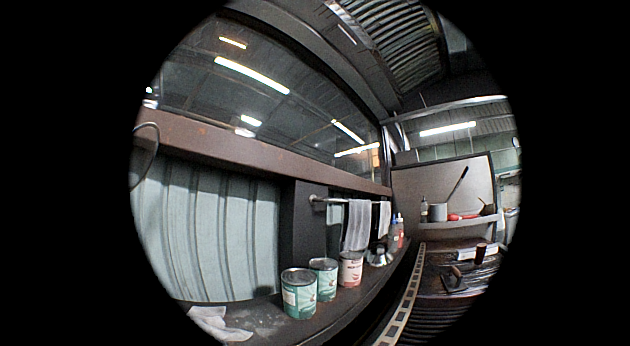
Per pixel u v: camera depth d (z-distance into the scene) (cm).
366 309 66.3
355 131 316.4
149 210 10.5
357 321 65.4
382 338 10.3
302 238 35.8
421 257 49.1
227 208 29.0
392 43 50.3
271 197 39.9
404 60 61.5
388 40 48.8
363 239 50.0
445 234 67.8
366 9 31.7
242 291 24.8
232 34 41.1
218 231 26.3
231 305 14.3
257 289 29.0
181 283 11.3
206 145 19.4
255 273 30.5
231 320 9.8
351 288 30.0
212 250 22.9
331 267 27.1
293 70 153.3
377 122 113.8
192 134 16.9
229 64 93.4
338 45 46.9
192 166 22.8
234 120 303.9
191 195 22.4
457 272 24.6
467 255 36.3
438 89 73.6
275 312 17.1
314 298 19.4
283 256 35.2
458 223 53.4
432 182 85.2
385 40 49.6
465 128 185.7
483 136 145.3
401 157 108.3
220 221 27.6
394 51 56.3
